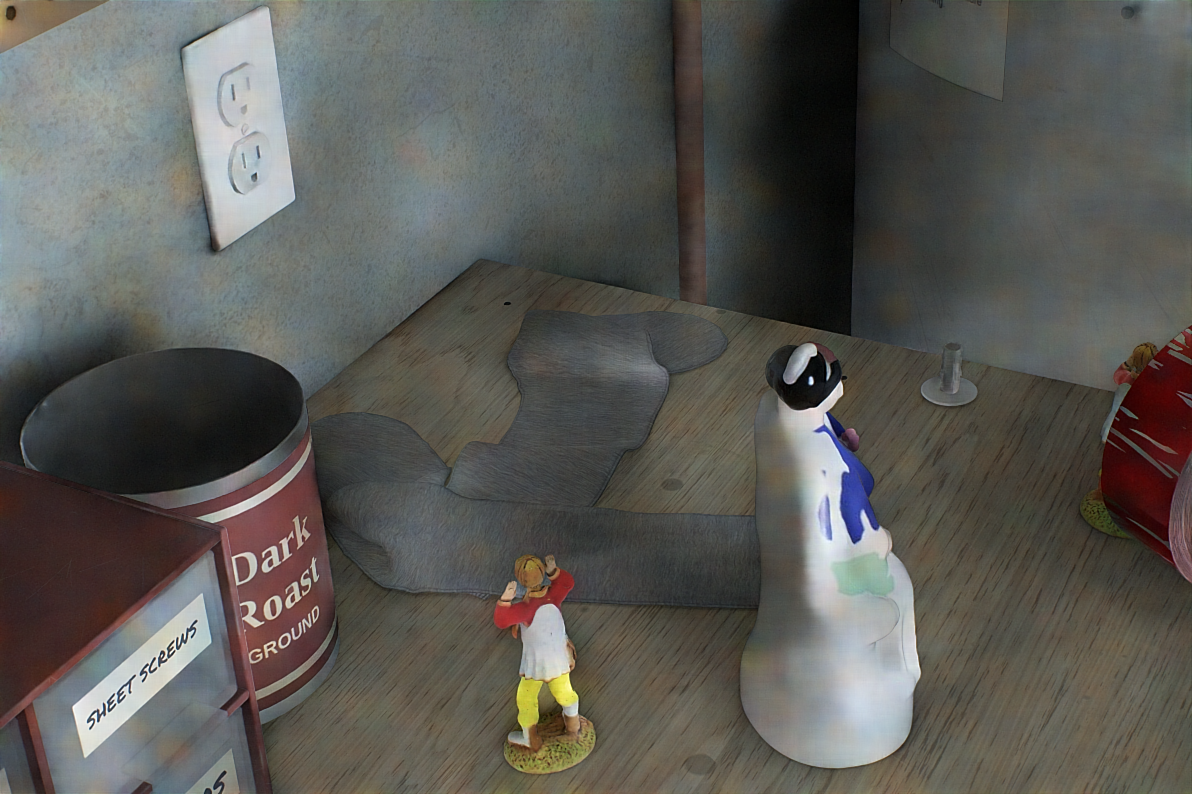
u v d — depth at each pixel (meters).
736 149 1.643
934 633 0.930
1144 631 0.925
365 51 1.126
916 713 0.882
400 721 0.892
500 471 1.039
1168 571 0.964
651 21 1.448
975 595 0.954
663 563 0.984
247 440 0.946
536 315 1.167
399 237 1.201
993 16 1.327
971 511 1.016
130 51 0.948
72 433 0.912
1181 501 0.892
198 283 1.034
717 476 1.054
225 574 0.759
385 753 0.874
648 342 1.118
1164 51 1.264
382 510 1.003
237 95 1.018
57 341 0.946
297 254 1.109
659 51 1.471
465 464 1.043
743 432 1.091
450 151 1.233
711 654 0.924
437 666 0.925
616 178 1.452
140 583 0.721
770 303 1.791
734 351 1.169
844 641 0.815
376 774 0.863
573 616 0.954
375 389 1.149
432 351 1.185
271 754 0.877
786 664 0.848
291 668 0.894
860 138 1.558
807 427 0.825
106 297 0.971
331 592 0.923
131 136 0.962
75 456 0.918
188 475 0.960
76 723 0.695
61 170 0.923
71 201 0.934
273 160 1.061
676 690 0.903
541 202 1.355
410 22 1.161
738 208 1.674
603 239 1.454
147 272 0.995
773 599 0.848
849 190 1.917
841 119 1.854
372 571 0.986
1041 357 1.420
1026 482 1.036
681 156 1.480
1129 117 1.295
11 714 0.662
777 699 0.851
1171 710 0.876
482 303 1.235
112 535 0.748
